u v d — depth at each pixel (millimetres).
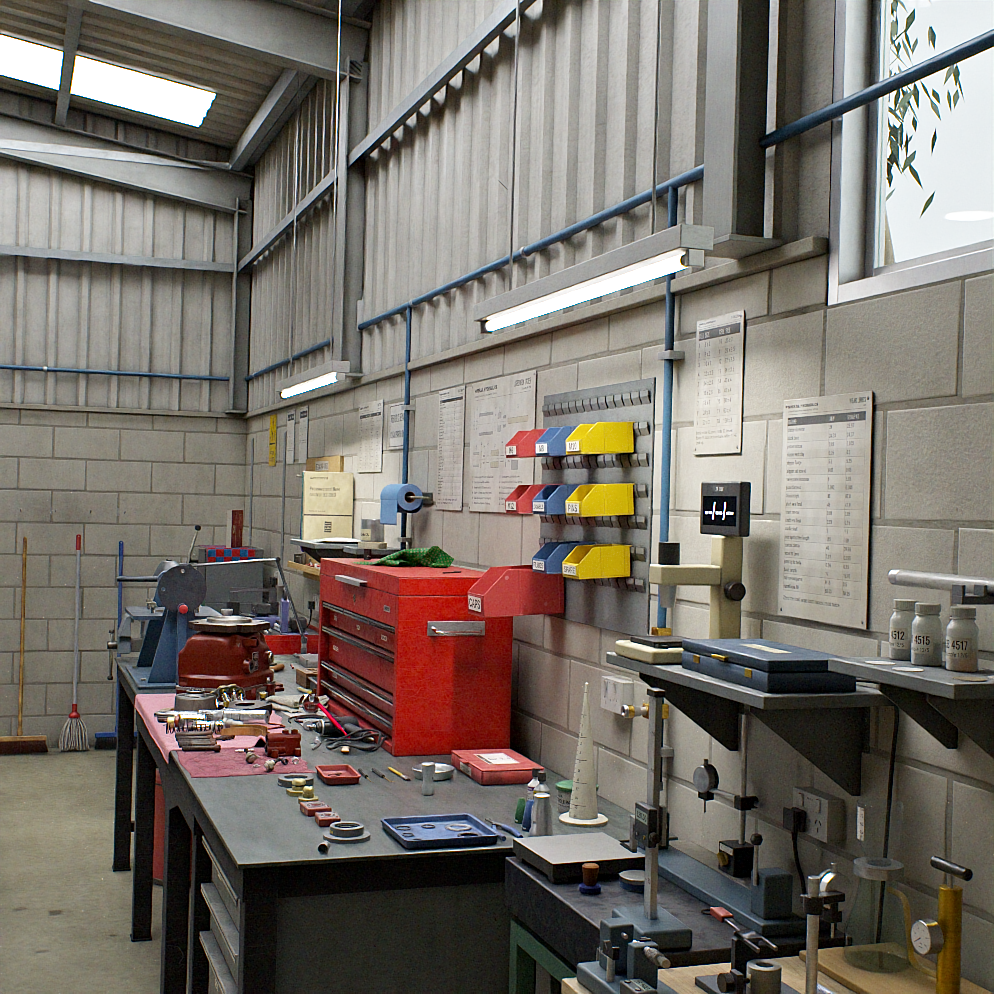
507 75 4318
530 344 4072
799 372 2672
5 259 8508
